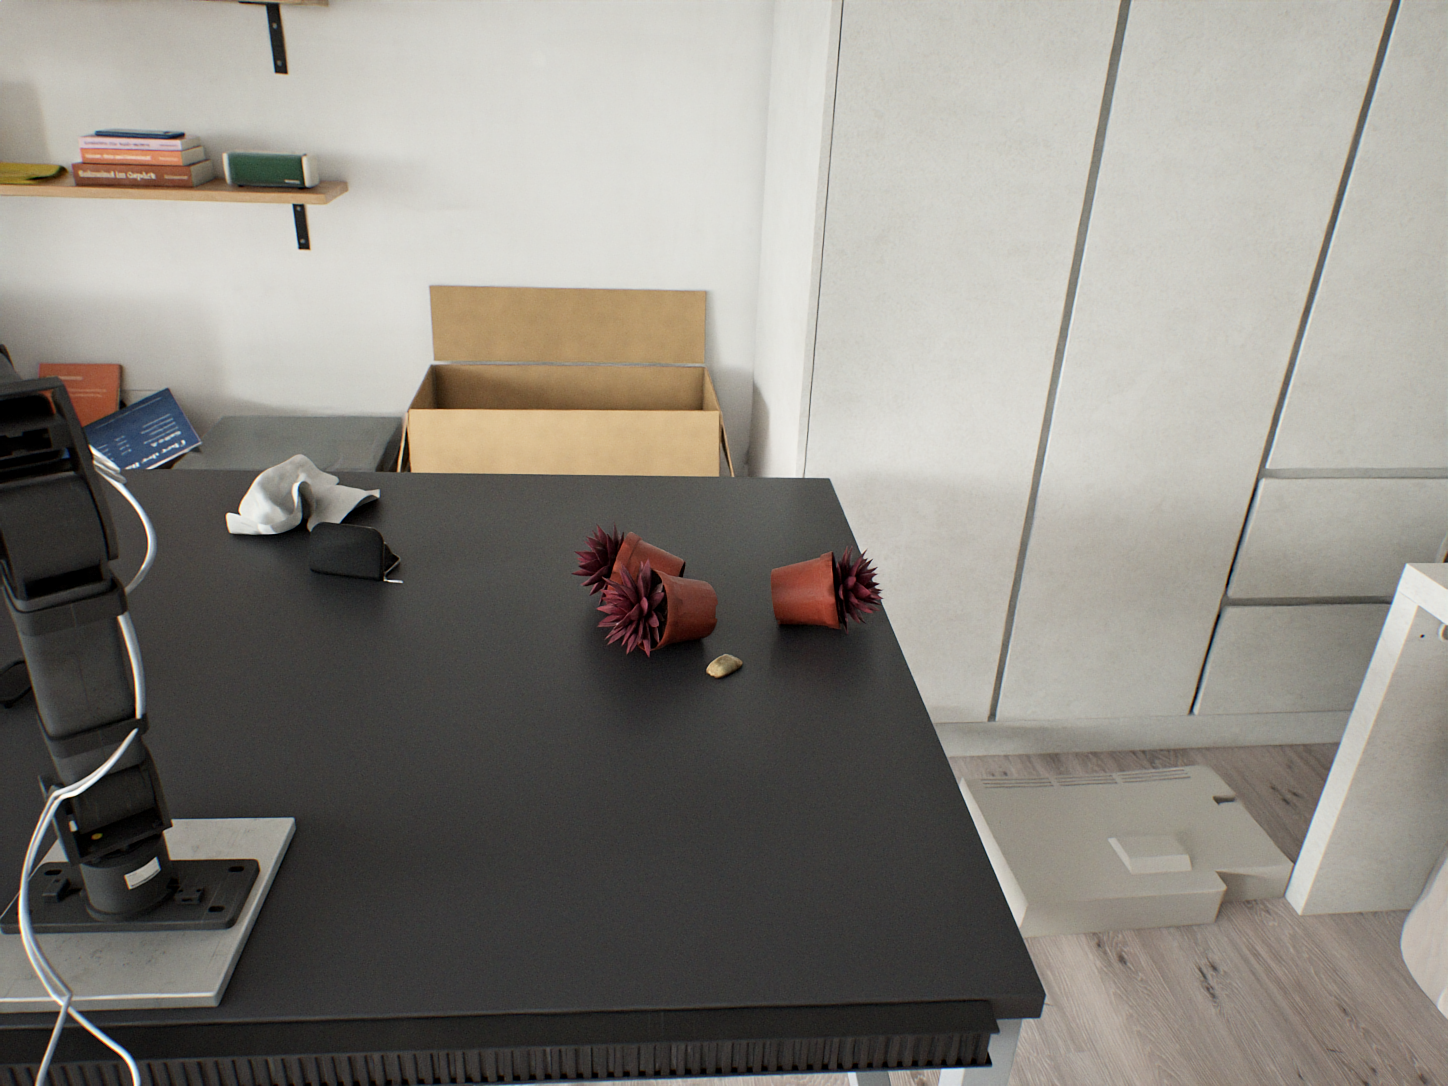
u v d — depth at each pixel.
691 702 1.236
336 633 1.339
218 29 2.108
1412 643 1.709
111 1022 0.810
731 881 0.976
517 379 2.458
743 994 0.861
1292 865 1.975
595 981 0.866
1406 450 2.121
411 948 0.888
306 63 2.152
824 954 0.902
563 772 1.108
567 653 1.321
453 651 1.313
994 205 1.809
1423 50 1.777
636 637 1.299
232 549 1.537
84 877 0.861
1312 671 2.348
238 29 2.112
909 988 0.874
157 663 1.259
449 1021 0.828
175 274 2.303
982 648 2.217
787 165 2.037
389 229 2.312
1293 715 2.398
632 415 2.164
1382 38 1.782
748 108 2.287
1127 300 1.913
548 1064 0.826
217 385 2.419
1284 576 2.224
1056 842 2.000
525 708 1.210
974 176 1.784
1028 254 1.854
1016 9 1.676
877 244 1.816
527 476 1.839
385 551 1.484
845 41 1.668
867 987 0.873
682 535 1.649
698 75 2.246
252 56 2.136
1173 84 1.754
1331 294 1.953
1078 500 2.085
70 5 2.062
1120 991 1.789
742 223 2.393
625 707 1.220
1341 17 1.738
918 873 0.996
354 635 1.337
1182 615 2.239
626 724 1.190
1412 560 2.244
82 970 0.834
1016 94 1.733
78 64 2.107
